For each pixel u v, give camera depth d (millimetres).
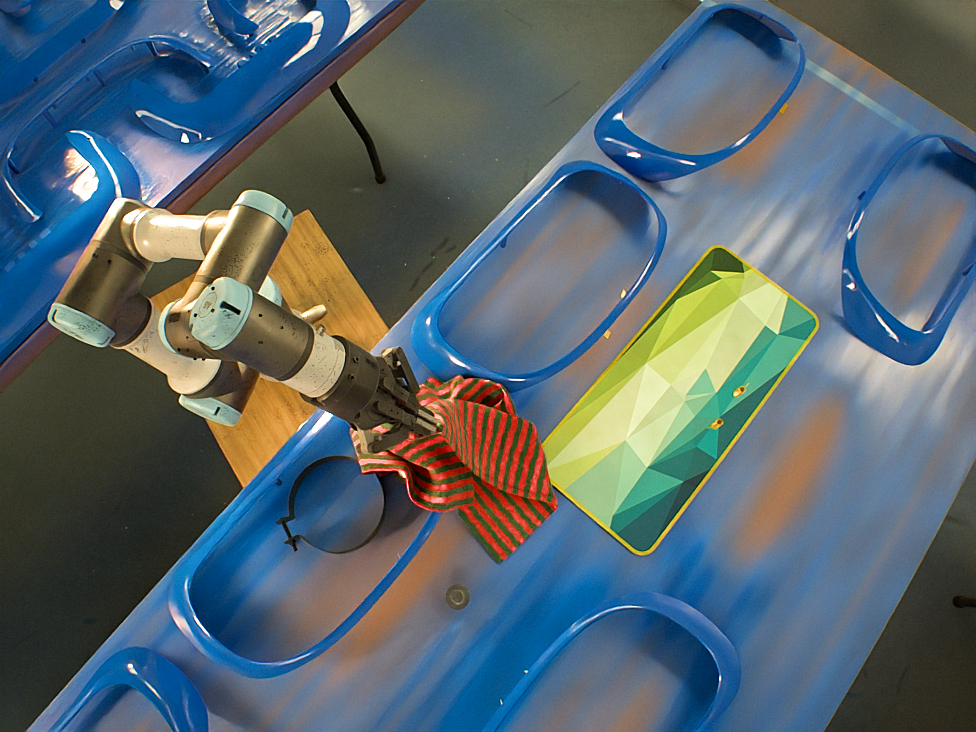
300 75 1163
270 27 1199
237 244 673
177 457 1698
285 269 1220
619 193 1096
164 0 1220
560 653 867
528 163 2010
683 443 960
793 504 937
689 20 1228
